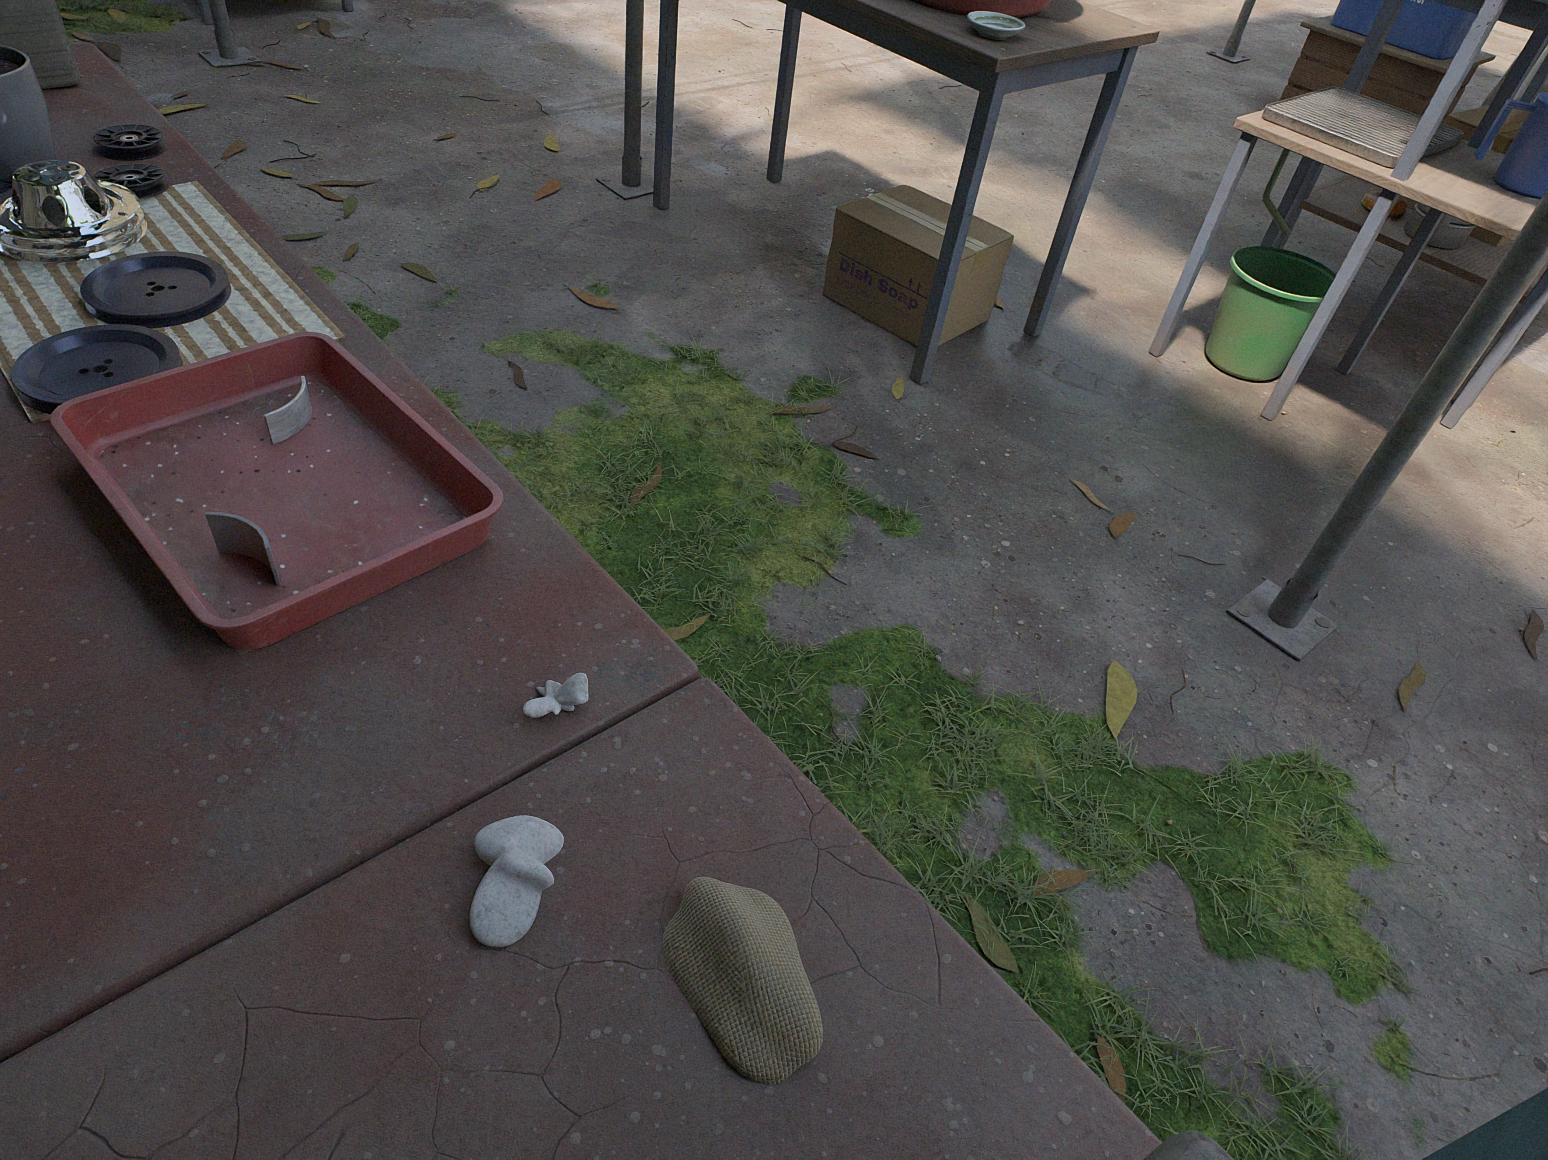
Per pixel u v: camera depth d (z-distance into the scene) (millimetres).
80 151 1432
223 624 775
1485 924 1260
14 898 655
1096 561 1687
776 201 2586
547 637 869
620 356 1977
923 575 1613
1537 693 1574
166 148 1467
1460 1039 1146
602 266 2233
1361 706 1511
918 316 2090
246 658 817
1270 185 1967
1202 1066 1090
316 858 699
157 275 1194
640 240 2344
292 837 708
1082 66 1766
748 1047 624
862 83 3343
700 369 1976
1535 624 1688
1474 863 1325
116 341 1090
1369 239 1802
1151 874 1244
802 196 2627
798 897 718
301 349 1078
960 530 1706
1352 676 1556
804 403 1930
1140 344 2252
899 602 1562
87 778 723
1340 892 1270
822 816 769
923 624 1533
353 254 2140
